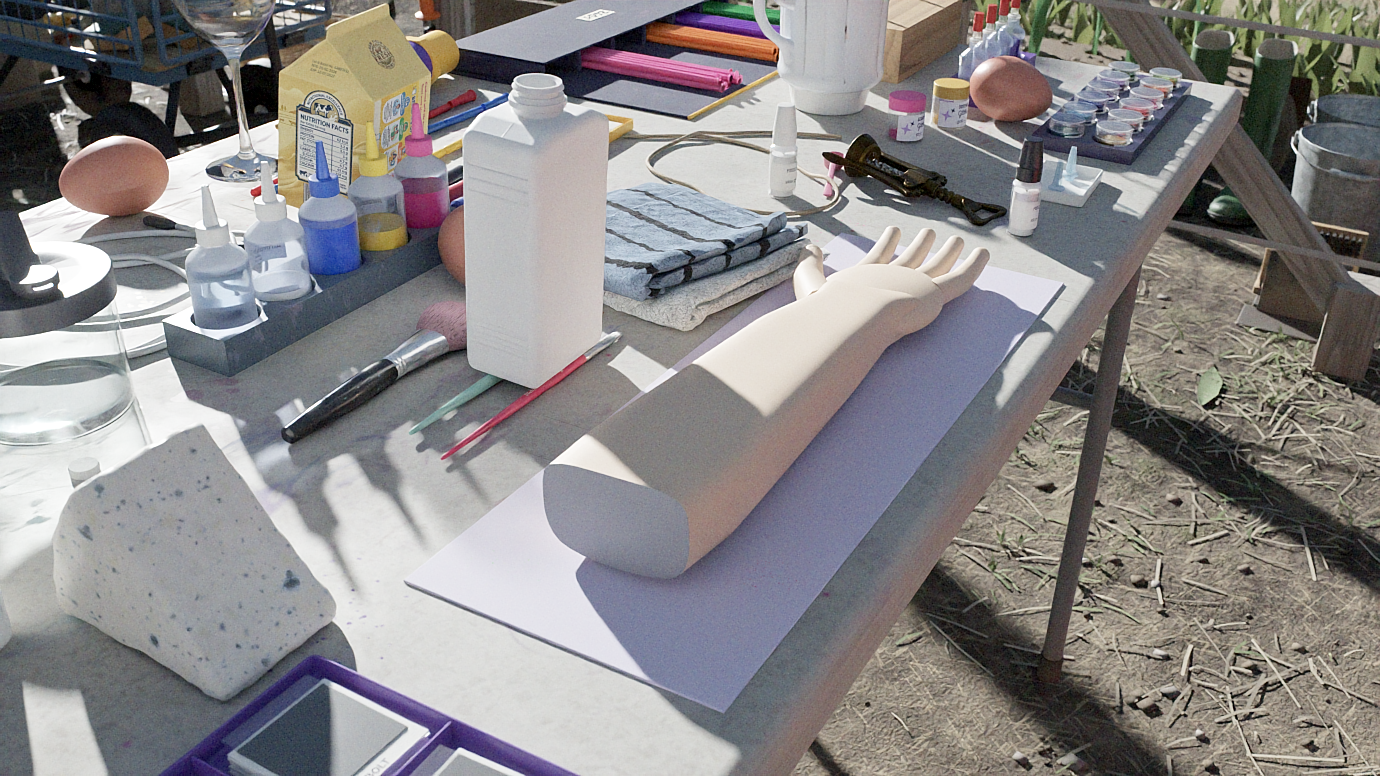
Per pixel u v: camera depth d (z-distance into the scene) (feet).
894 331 2.646
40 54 9.447
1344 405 7.521
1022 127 4.039
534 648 1.890
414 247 2.966
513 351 2.473
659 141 3.859
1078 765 5.012
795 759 1.842
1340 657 5.595
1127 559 6.192
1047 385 2.734
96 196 3.181
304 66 3.071
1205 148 3.983
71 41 9.455
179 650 1.773
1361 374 7.745
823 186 3.555
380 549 2.091
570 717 1.769
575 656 1.877
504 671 1.846
